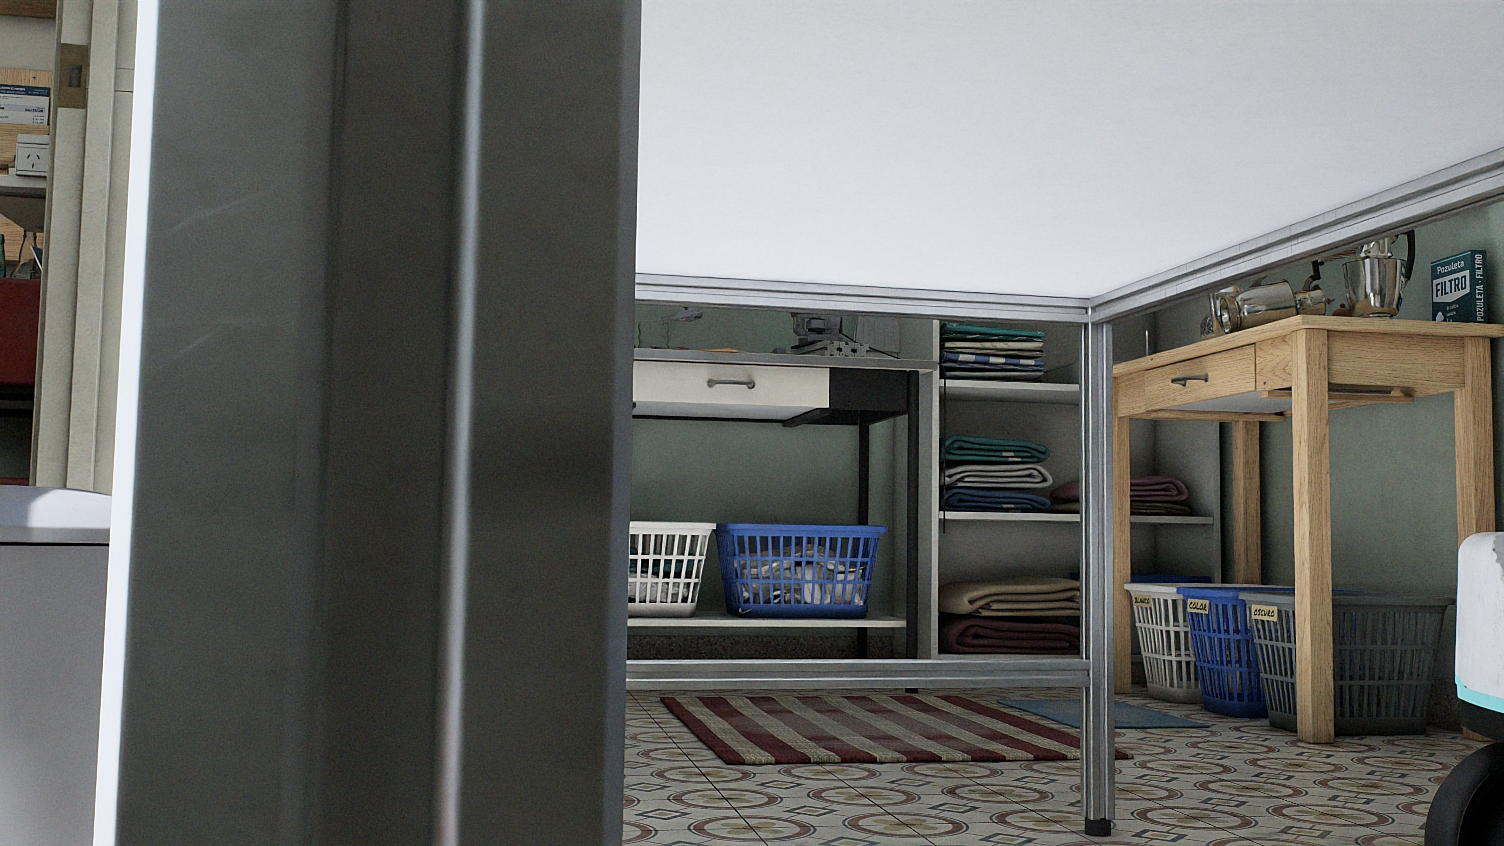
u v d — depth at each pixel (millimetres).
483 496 90
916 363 3352
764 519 3811
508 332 91
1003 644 3554
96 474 1937
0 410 3360
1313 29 845
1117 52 889
